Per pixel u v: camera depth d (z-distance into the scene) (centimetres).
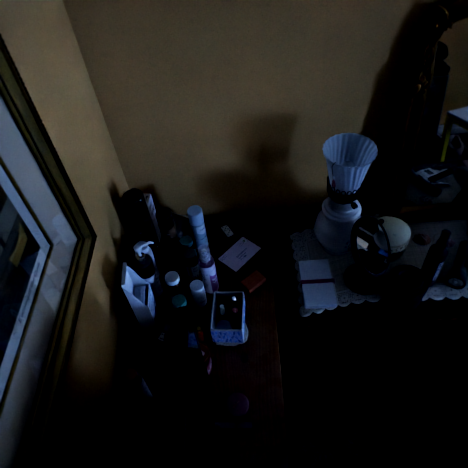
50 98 97.6
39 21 94.7
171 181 152.0
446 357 145.7
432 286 134.9
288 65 120.5
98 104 128.8
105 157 132.0
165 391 86.0
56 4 104.1
